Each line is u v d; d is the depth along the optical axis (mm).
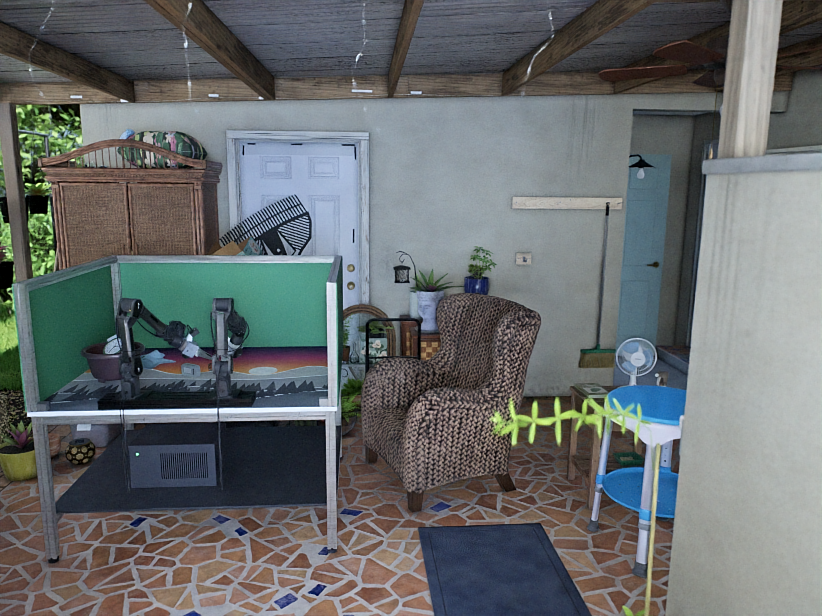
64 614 2601
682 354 6341
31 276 4816
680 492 2031
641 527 2875
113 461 3480
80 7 2760
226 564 2951
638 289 6509
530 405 5138
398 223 5013
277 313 3925
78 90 4637
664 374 3427
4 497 3556
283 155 4902
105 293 3675
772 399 1571
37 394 2809
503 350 3445
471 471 3510
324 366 3542
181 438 3233
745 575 1685
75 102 4651
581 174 5038
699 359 1913
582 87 4875
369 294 5103
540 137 4963
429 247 5065
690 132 6482
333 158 4938
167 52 3736
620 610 2657
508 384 3504
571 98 4923
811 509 1434
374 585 2809
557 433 1486
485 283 4932
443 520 3359
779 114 5138
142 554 3026
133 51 3686
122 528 3249
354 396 4818
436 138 4911
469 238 5073
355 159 4942
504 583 2821
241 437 3827
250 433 3890
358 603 2687
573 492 3681
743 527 1693
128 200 4762
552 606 2670
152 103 4724
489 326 3872
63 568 2910
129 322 2801
